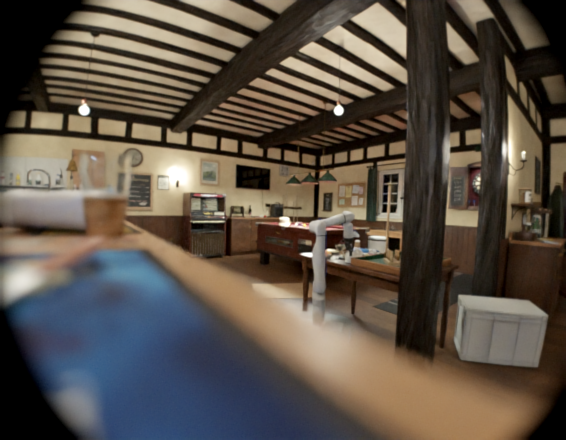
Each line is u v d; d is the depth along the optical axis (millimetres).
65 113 4336
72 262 204
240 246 6280
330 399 87
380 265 1851
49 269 175
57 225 504
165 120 5489
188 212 5529
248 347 121
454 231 5188
